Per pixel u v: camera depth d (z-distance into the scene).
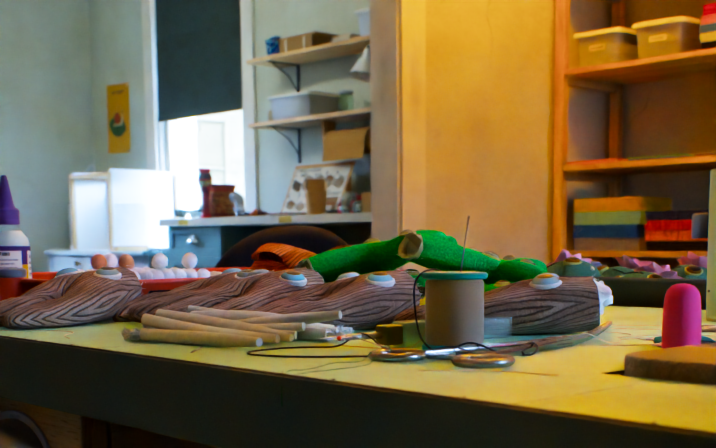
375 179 3.661
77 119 7.196
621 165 3.849
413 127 3.584
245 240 2.253
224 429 0.506
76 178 6.417
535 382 0.441
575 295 0.648
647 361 0.454
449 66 3.694
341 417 0.445
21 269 1.001
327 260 0.989
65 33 7.085
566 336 0.587
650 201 3.912
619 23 4.191
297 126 5.622
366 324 0.693
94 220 6.607
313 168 5.487
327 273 0.993
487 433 0.387
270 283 0.745
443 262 0.932
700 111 4.051
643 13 4.185
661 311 0.880
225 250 5.181
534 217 4.066
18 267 1.090
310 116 5.317
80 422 0.678
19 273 0.999
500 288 0.685
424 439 0.411
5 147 6.890
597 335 0.613
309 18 5.590
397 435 0.421
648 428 0.339
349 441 0.442
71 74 7.139
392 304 0.701
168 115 6.598
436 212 3.718
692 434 0.328
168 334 0.614
